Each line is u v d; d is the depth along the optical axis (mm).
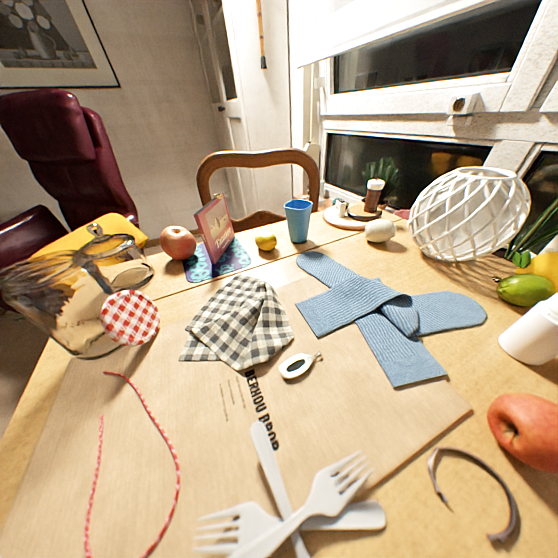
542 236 503
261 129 1199
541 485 187
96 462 211
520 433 182
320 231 593
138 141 1619
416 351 285
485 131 604
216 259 488
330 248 519
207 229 440
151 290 424
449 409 233
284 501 173
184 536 171
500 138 582
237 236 592
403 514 178
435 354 289
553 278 343
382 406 238
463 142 661
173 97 1569
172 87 1536
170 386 267
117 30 1286
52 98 853
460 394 248
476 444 211
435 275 420
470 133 634
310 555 164
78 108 885
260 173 1342
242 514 178
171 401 253
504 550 161
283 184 1460
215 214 469
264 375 273
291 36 1014
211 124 1769
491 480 191
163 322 357
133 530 175
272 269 462
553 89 470
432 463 198
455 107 606
